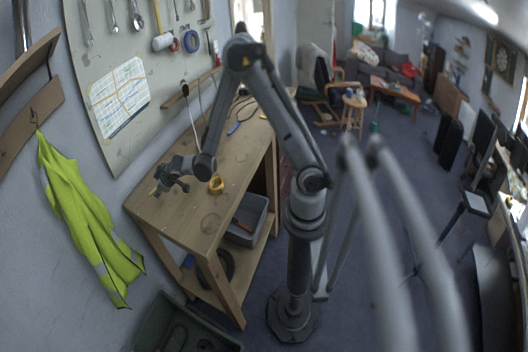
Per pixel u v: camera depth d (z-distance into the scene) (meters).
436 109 3.209
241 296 1.076
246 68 0.350
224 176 0.806
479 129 1.217
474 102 1.947
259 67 0.378
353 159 0.184
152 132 0.845
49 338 0.283
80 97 0.466
